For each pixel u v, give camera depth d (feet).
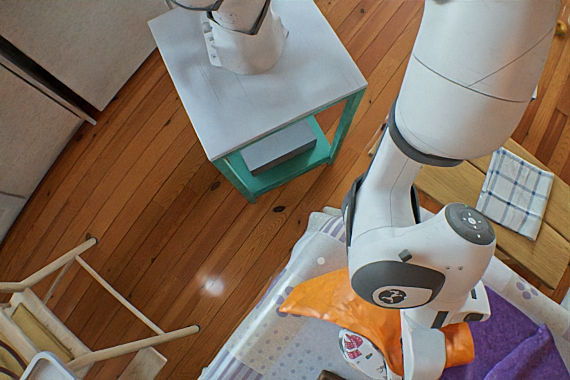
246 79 2.561
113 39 4.317
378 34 5.424
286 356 2.272
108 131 5.174
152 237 4.871
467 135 0.894
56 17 3.300
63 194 4.999
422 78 0.907
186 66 2.590
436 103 0.890
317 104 2.518
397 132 1.145
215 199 4.963
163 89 5.287
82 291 4.726
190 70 2.583
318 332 2.301
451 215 1.321
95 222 4.916
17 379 2.603
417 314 1.561
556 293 4.627
